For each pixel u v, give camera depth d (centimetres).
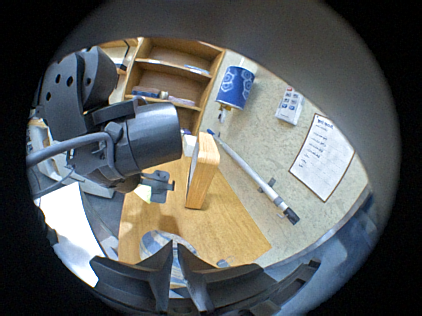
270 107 32.3
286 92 23.8
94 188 59.8
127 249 11.4
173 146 8.2
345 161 10.7
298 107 20.8
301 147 21.8
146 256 9.6
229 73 33.1
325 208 13.1
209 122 79.2
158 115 7.2
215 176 50.8
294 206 20.9
